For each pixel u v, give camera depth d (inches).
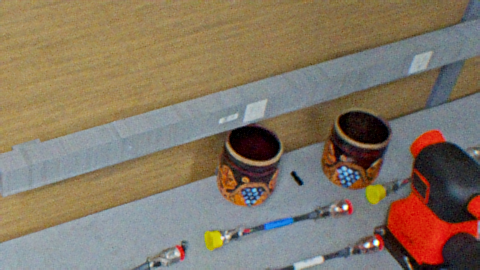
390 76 49.39
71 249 46.79
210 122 45.52
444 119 54.79
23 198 46.20
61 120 43.48
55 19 39.06
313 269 46.14
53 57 40.51
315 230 48.07
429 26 50.78
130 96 44.37
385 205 49.50
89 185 47.72
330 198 49.80
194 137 45.80
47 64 40.64
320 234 47.87
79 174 43.98
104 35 40.90
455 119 54.81
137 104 44.98
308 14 45.77
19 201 46.23
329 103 51.78
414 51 48.96
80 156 43.13
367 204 49.53
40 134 43.53
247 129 48.69
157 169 49.23
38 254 46.50
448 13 50.70
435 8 49.88
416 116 54.95
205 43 44.04
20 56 39.65
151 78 44.12
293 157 52.12
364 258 46.74
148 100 45.12
